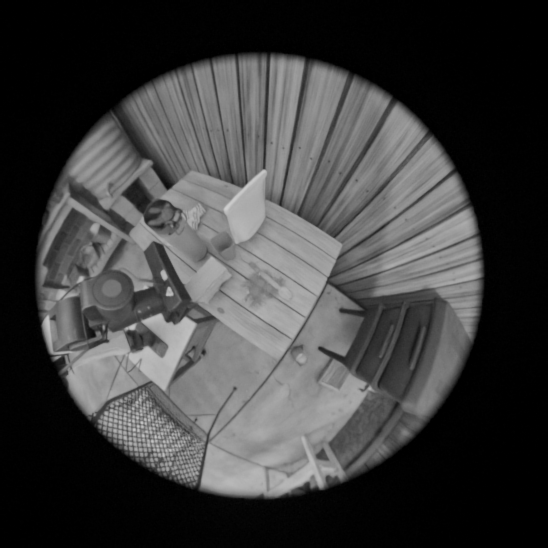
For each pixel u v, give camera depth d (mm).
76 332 80
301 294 442
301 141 306
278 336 408
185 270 458
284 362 874
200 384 815
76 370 679
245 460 605
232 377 840
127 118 389
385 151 188
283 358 884
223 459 598
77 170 295
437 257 266
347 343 900
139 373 797
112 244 864
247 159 484
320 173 375
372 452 461
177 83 189
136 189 1065
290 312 427
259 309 429
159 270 170
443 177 122
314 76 115
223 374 845
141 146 684
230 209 297
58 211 304
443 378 153
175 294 161
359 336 592
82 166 302
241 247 490
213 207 527
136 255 1070
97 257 787
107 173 465
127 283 126
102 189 519
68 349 72
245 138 386
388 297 661
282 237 492
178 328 457
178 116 353
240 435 695
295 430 709
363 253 555
